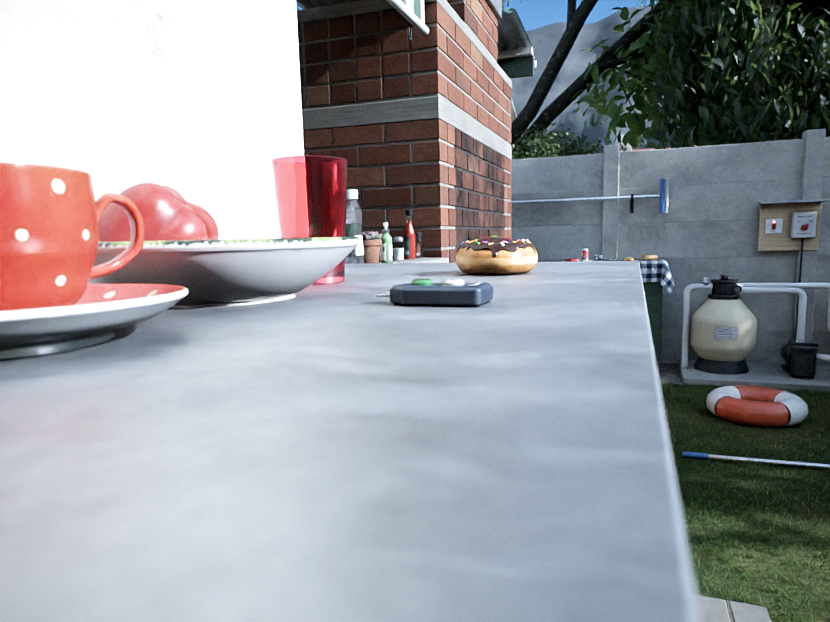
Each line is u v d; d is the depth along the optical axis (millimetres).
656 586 79
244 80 811
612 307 366
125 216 428
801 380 4504
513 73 3888
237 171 800
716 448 3295
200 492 112
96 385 198
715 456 3113
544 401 166
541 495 106
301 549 90
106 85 603
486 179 3160
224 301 423
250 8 821
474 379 193
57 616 76
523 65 3862
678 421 3768
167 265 376
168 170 683
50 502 109
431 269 829
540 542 90
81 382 203
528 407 160
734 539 2335
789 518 2496
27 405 176
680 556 86
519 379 191
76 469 125
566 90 9462
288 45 911
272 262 399
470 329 295
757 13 6583
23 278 254
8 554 92
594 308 363
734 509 2581
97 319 243
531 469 118
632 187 5349
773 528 2391
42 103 539
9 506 108
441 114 2390
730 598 1968
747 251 5120
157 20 665
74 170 269
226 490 112
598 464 120
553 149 7804
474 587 79
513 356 227
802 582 2052
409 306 398
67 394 187
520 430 142
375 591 79
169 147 684
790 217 4933
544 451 128
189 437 143
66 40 561
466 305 384
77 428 153
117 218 428
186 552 90
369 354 238
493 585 80
